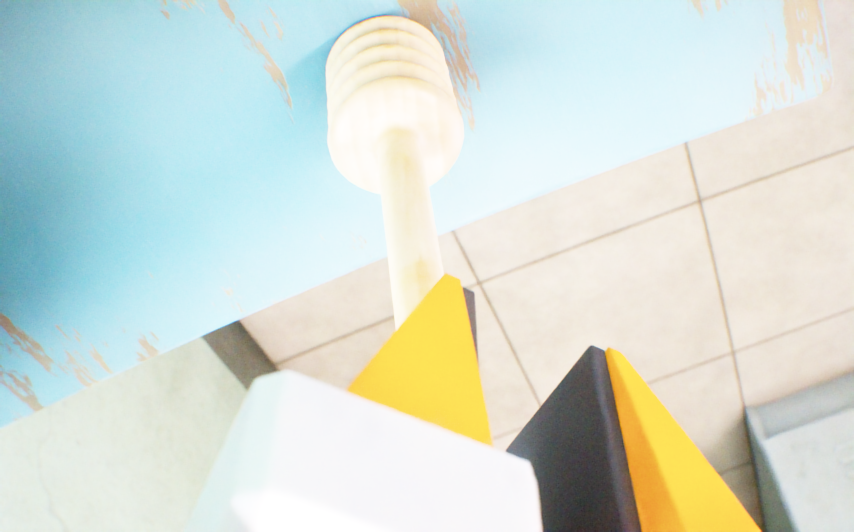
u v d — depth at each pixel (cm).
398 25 13.7
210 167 15.6
